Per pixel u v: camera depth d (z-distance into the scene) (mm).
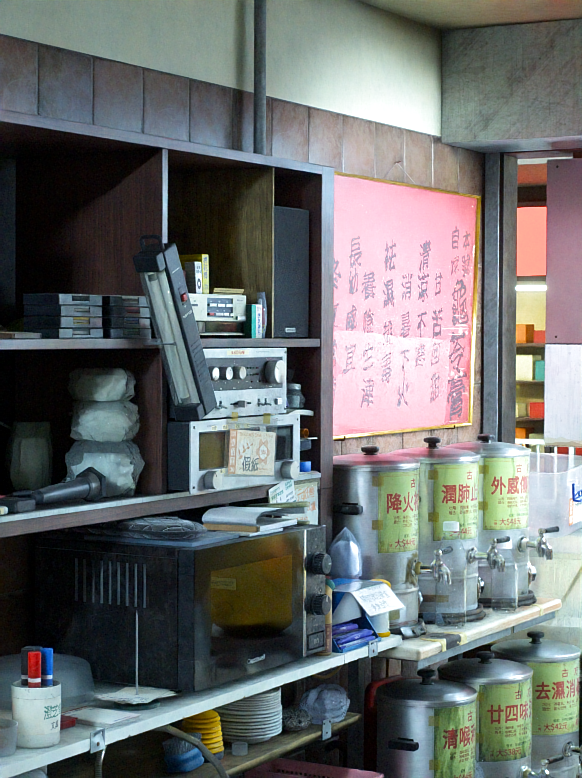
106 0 3109
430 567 3432
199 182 3293
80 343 2698
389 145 4082
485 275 4555
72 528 2893
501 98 4237
